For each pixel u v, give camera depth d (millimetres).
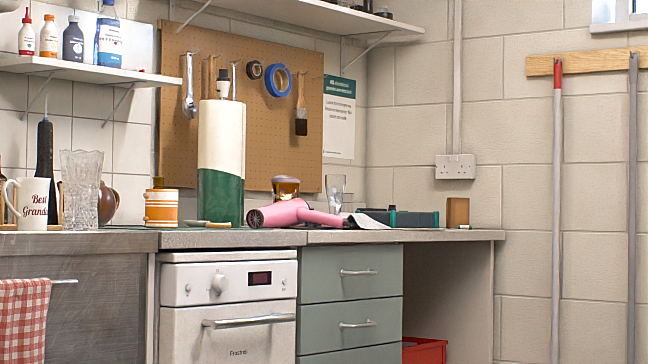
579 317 3618
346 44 4067
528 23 3768
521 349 3741
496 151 3825
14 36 2879
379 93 4133
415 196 4020
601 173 3589
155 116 3290
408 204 4037
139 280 2446
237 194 3243
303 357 2917
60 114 2998
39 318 2135
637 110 3523
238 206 3247
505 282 3786
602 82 3598
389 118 4101
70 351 2270
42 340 2140
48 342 2225
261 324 2655
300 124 3728
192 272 2541
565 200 3662
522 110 3770
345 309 3069
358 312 3119
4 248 2135
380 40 3941
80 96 3054
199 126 3214
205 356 2579
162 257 2525
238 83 3554
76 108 3042
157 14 3300
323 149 3948
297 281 2922
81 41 2901
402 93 4070
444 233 3448
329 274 3011
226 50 3509
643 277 3492
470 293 3811
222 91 3259
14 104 2878
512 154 3787
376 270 3192
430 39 4004
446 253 3875
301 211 3165
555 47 3704
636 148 3476
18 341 2100
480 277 3789
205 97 3430
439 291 3886
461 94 3915
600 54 3589
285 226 3168
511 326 3766
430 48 4003
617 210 3552
